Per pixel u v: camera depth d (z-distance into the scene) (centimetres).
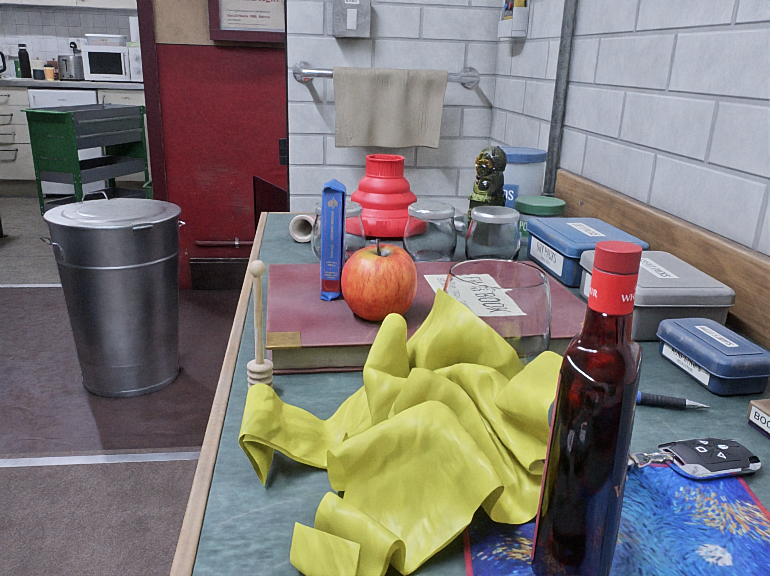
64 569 153.5
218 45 301.0
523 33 136.2
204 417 219.6
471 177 167.2
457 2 152.8
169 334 234.4
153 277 220.3
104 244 207.8
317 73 146.7
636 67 92.2
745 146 69.7
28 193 532.5
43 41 535.5
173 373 242.5
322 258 64.0
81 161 469.4
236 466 42.8
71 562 155.7
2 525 166.9
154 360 231.0
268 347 54.2
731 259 69.4
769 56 66.0
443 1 152.4
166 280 225.9
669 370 58.6
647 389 55.0
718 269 71.5
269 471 42.4
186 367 254.0
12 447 199.5
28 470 188.9
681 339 57.6
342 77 146.9
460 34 155.3
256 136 316.6
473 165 166.2
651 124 88.3
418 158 164.0
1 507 173.4
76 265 211.4
